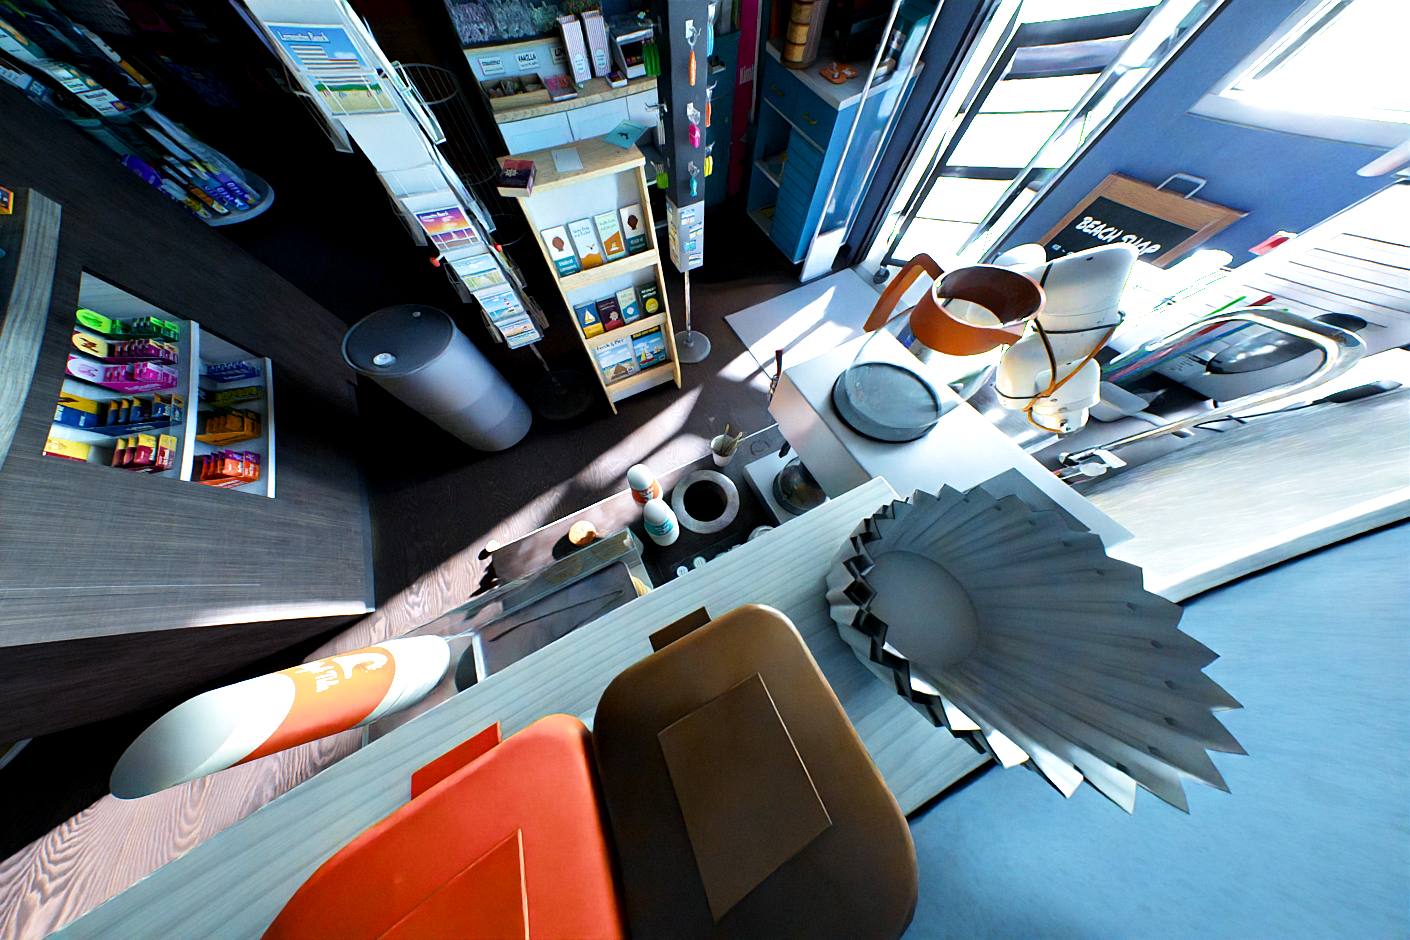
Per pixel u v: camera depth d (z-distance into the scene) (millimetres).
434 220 1185
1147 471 872
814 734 158
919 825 246
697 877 142
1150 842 199
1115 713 182
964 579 256
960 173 2023
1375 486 445
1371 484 452
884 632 182
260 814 263
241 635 1320
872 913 138
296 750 1497
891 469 448
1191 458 839
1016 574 230
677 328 2501
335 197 3162
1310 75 3484
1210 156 1438
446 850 148
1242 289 936
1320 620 300
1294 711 240
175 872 257
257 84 3320
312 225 2997
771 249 2864
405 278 2761
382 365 1415
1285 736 228
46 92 2458
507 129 2073
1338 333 663
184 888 254
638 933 137
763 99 2365
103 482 1172
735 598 308
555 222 1370
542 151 1303
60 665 1088
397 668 402
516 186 1169
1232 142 1407
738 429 2105
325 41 912
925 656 238
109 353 1477
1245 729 236
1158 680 183
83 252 1475
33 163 1567
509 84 2066
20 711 1199
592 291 1612
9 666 1022
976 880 208
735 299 2620
